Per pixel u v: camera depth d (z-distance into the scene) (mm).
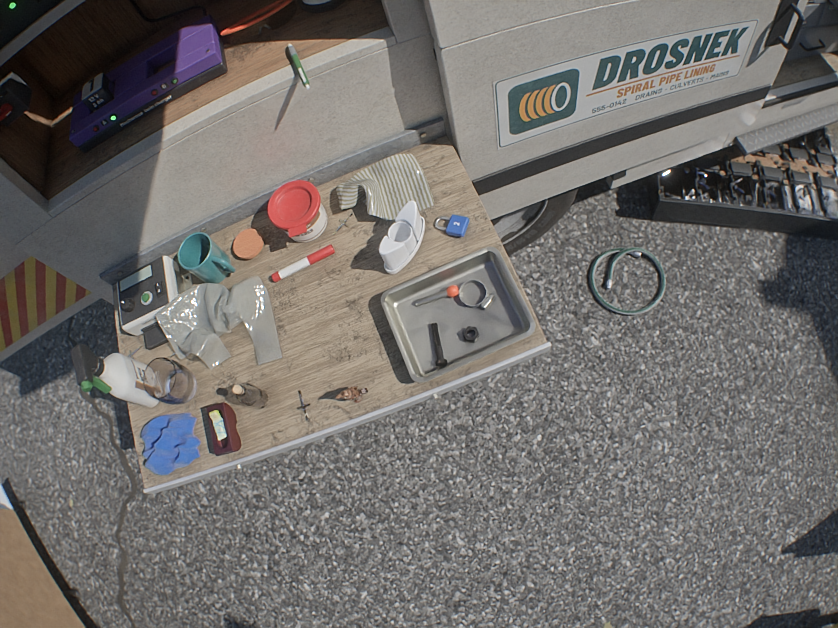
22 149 846
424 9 808
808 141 1724
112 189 913
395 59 894
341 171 1123
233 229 1145
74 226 951
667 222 1879
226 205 1103
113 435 2012
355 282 1050
